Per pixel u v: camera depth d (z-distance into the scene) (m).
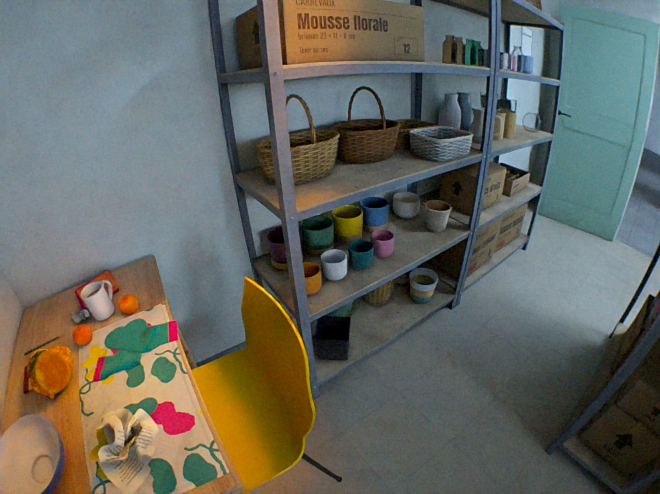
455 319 1.712
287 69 0.662
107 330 0.765
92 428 0.508
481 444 1.080
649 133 3.959
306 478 1.045
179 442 0.511
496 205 1.708
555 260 2.080
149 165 0.973
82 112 0.759
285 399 0.854
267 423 0.832
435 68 0.901
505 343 1.518
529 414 1.146
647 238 2.220
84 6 0.594
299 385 0.742
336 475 0.999
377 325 1.572
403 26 0.796
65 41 0.616
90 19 0.629
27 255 0.811
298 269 0.956
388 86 1.377
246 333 0.985
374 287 1.223
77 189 0.852
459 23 1.422
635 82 1.496
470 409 1.233
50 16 0.542
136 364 0.660
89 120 0.784
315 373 1.266
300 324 1.079
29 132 0.671
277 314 0.775
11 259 0.773
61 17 0.567
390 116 1.467
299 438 0.754
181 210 1.114
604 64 1.631
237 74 0.805
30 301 0.867
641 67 1.393
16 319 0.770
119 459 0.432
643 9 1.153
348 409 1.309
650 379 0.618
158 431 0.525
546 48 2.062
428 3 1.258
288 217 0.852
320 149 0.973
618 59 1.516
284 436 0.785
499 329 1.607
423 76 1.463
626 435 0.676
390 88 1.389
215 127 1.049
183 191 1.088
